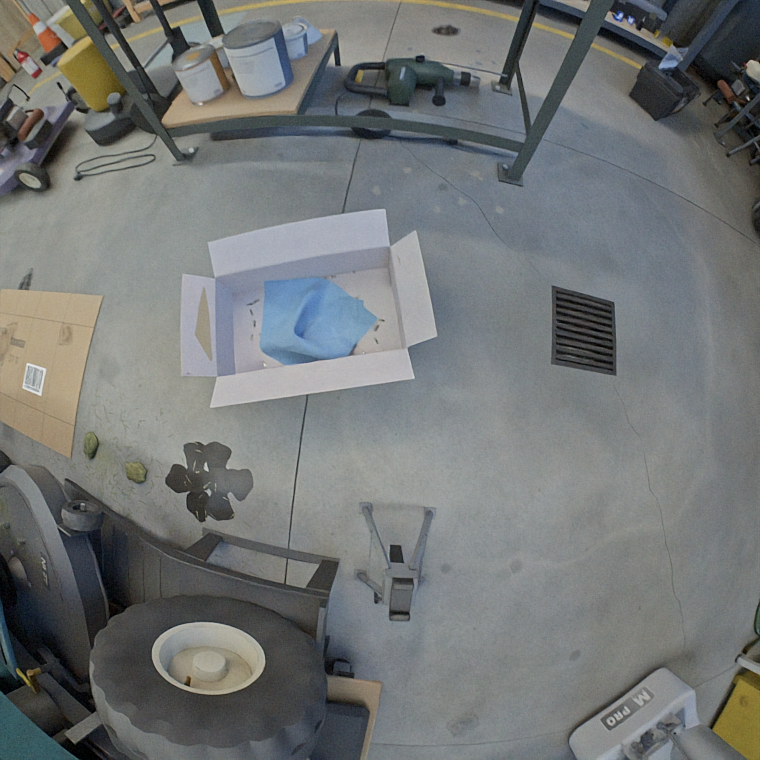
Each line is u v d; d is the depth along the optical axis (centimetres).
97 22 101.2
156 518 72.3
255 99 70.1
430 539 72.3
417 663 67.6
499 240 82.1
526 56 96.1
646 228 84.0
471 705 65.1
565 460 74.6
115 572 60.3
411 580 46.8
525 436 75.4
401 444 75.3
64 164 90.2
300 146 86.6
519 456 74.8
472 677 66.7
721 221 86.3
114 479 73.5
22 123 67.5
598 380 77.2
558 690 65.0
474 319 79.1
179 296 80.1
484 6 103.8
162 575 55.3
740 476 72.7
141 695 22.4
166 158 87.4
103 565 62.1
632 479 73.6
